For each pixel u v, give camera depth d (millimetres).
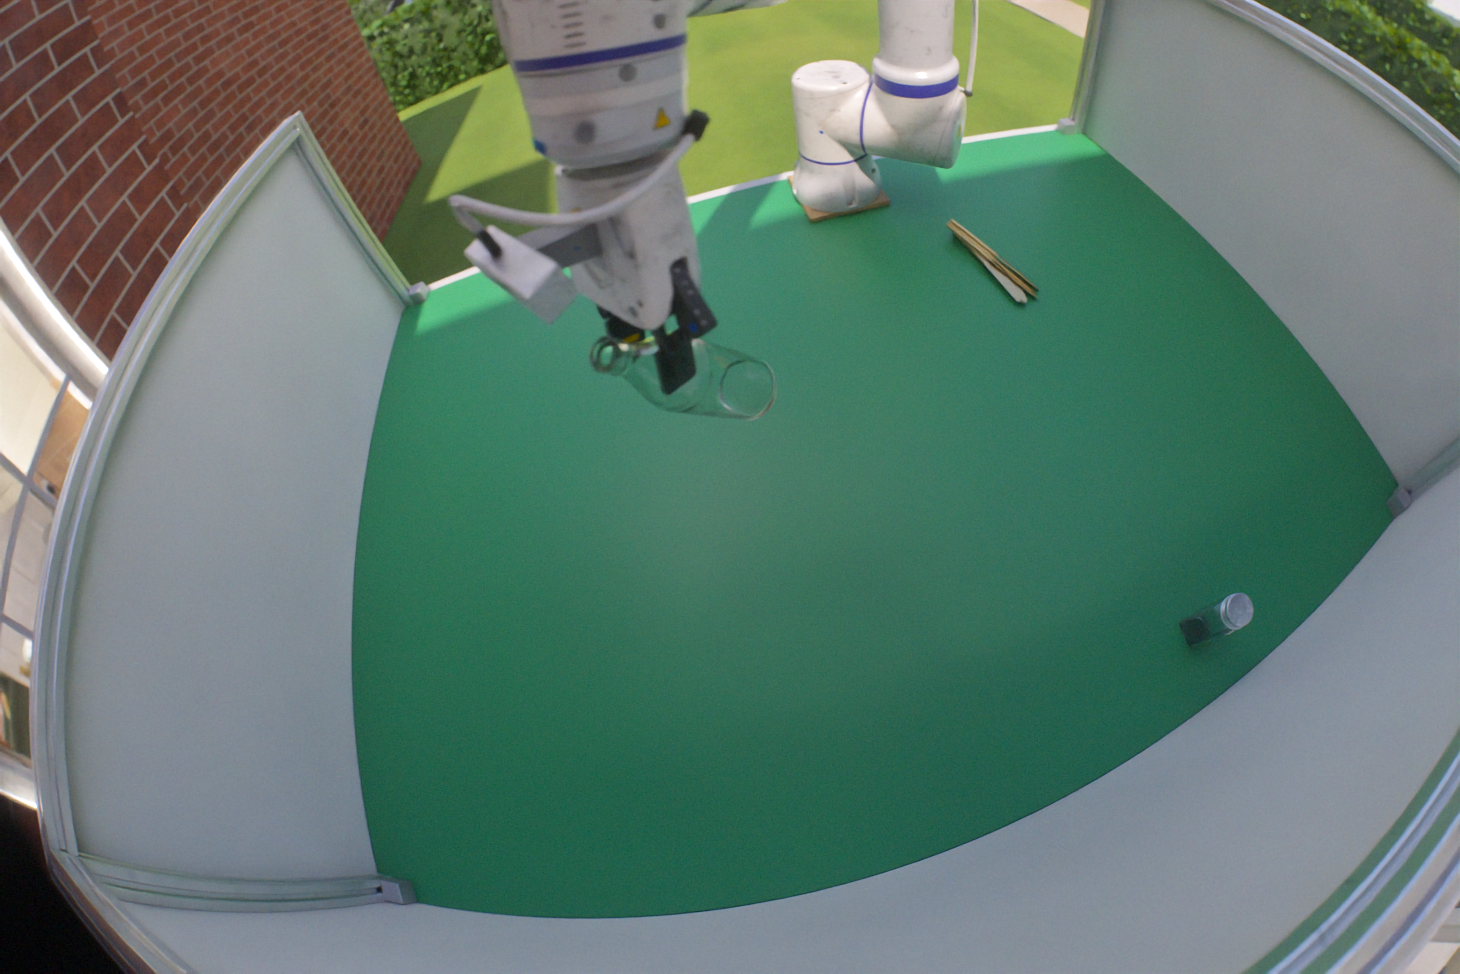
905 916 284
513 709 553
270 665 395
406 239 2889
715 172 2887
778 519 726
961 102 895
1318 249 728
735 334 944
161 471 316
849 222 1119
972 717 535
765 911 368
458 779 476
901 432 798
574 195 298
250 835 190
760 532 715
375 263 969
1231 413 754
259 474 514
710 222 1156
